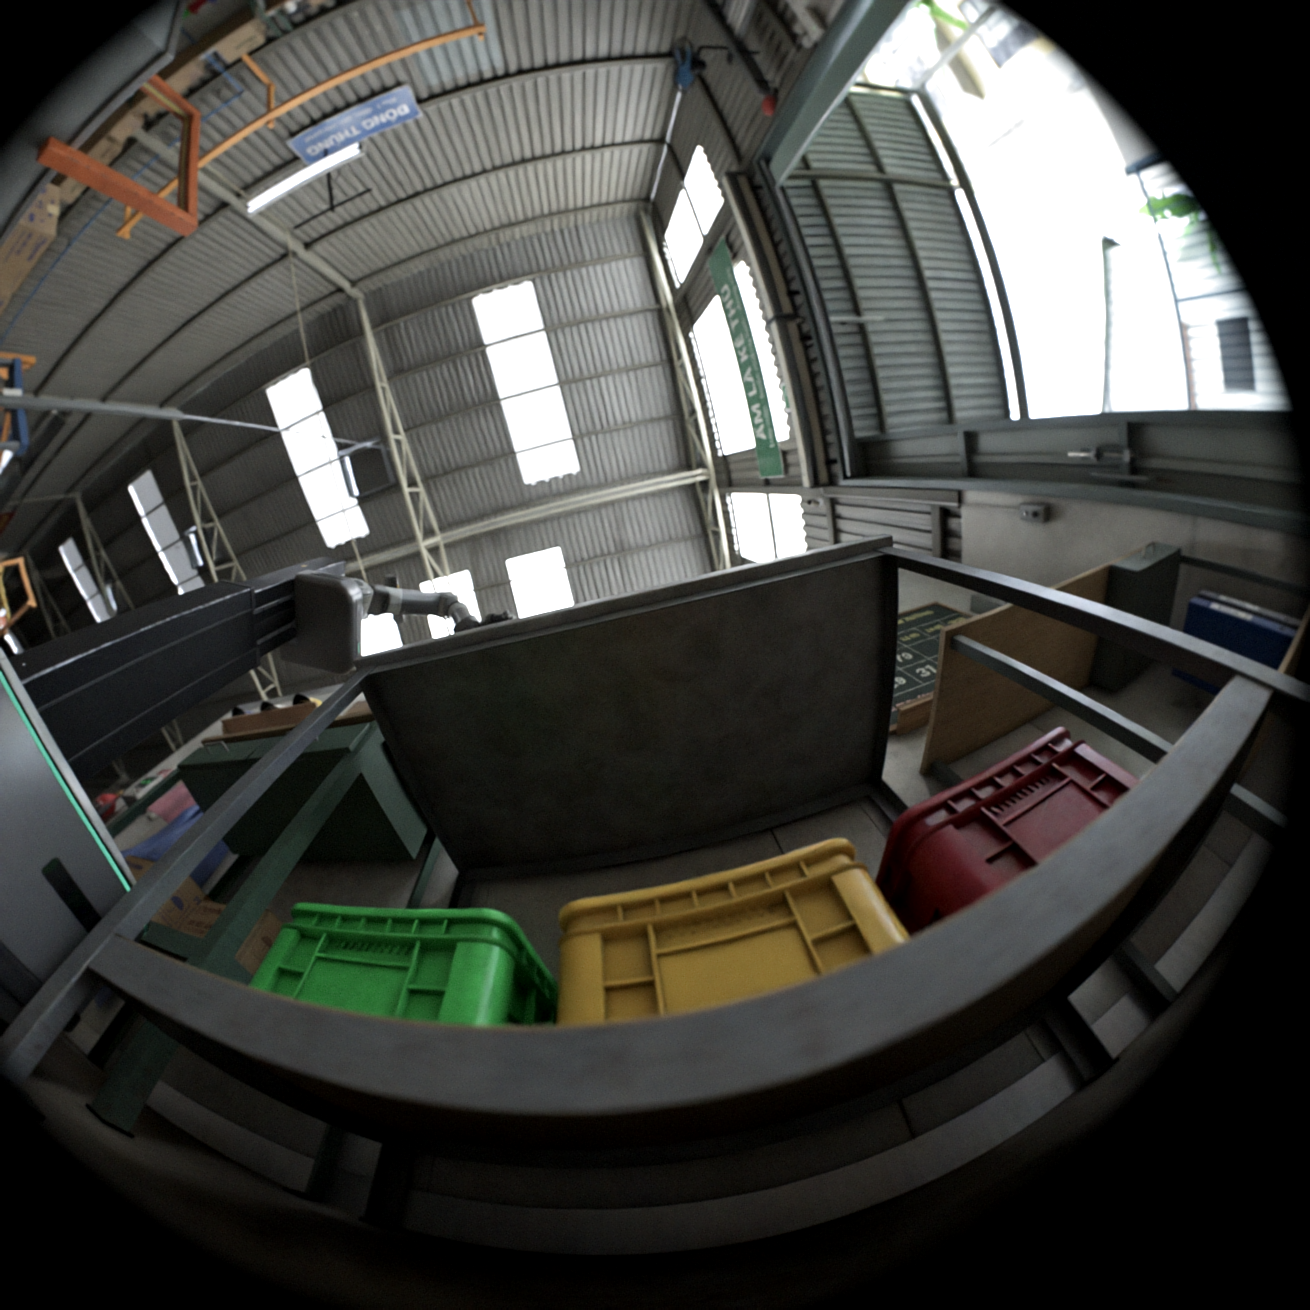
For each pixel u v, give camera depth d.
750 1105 0.203
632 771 0.853
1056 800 0.219
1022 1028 0.230
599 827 0.905
